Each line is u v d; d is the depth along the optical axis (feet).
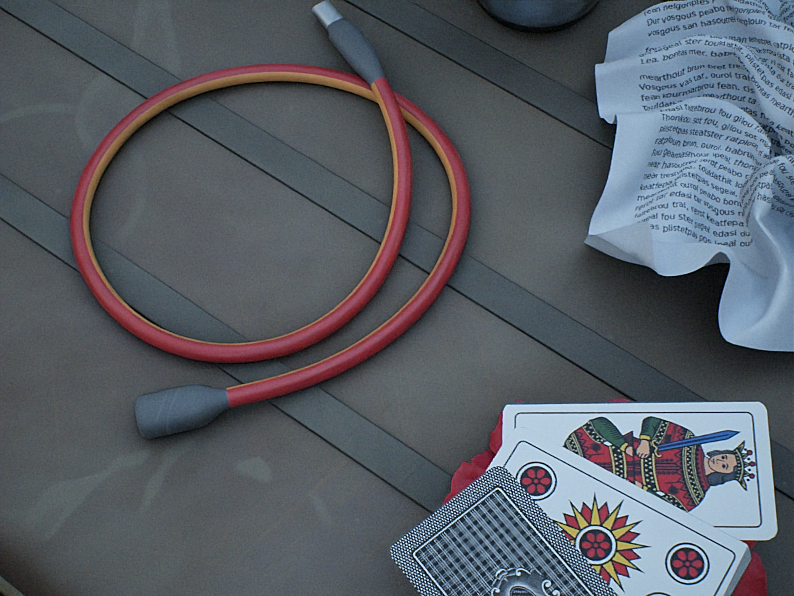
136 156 1.612
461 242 1.518
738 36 1.586
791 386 1.451
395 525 1.390
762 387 1.451
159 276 1.534
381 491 1.408
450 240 1.518
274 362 1.476
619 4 1.700
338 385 1.465
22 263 1.547
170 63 1.675
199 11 1.712
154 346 1.493
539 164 1.591
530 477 1.296
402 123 1.572
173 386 1.470
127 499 1.411
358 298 1.490
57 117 1.641
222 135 1.618
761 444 1.283
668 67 1.579
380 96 1.584
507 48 1.672
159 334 1.473
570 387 1.457
